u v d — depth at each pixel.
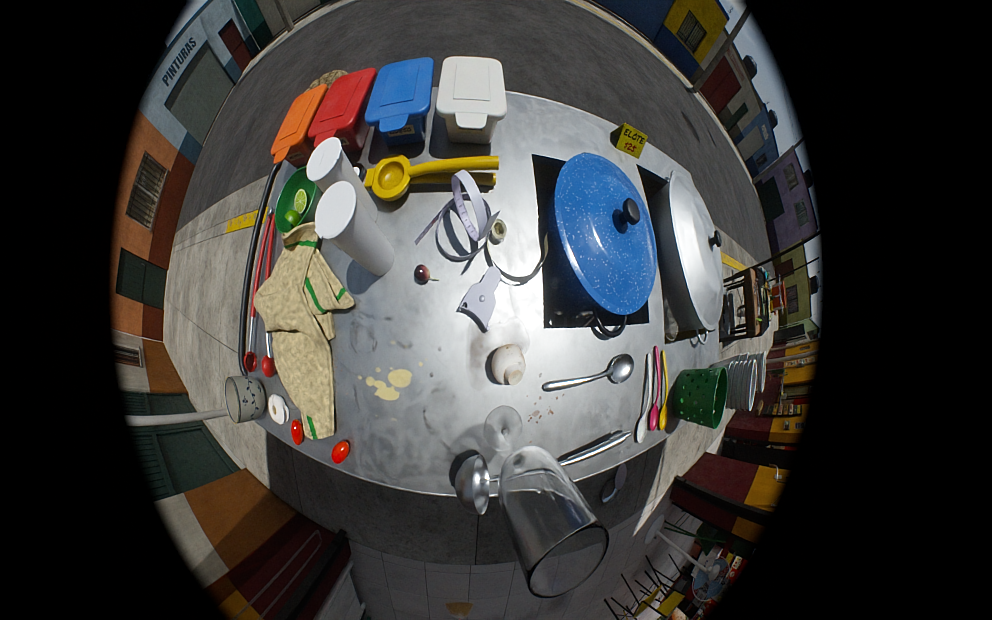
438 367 0.280
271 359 0.254
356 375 0.274
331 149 0.185
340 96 0.277
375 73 0.294
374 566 0.829
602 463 0.251
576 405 0.271
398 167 0.311
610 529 0.885
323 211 0.171
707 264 0.233
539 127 0.359
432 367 0.280
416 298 0.296
